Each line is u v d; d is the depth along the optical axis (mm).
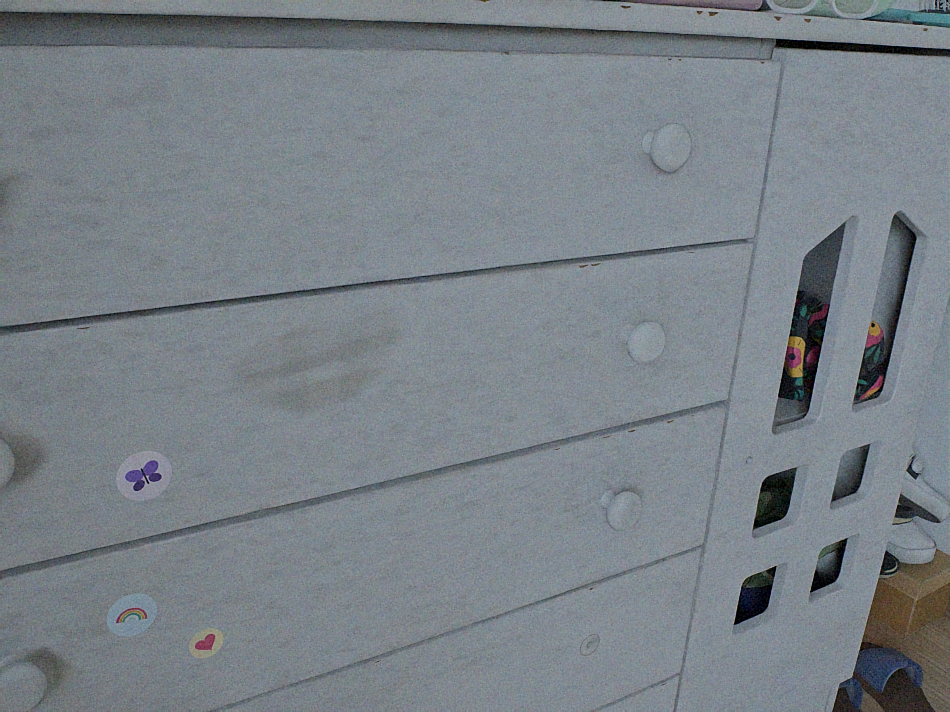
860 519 1005
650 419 779
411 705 733
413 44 568
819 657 1062
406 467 651
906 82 800
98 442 527
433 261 606
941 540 1533
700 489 835
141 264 507
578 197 651
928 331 952
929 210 881
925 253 904
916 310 926
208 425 560
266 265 546
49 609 545
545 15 575
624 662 863
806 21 695
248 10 481
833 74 747
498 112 594
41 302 486
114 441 532
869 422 949
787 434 878
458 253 614
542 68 600
